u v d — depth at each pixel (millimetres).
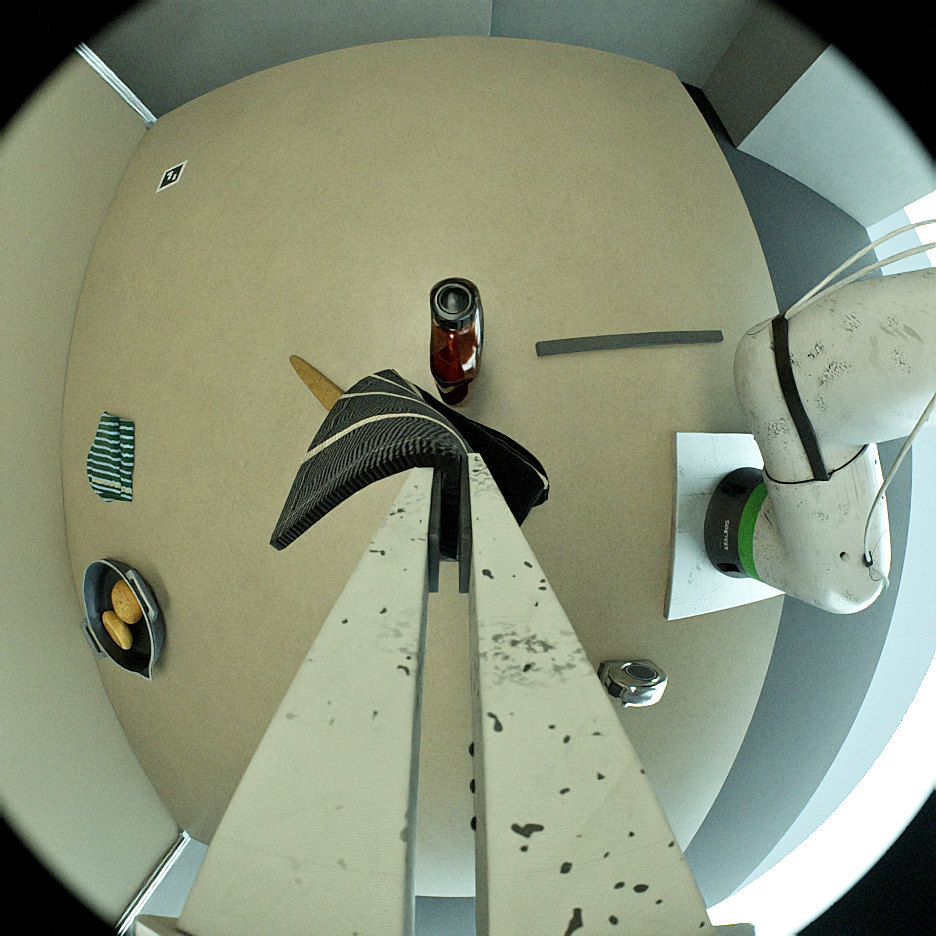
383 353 460
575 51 430
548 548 465
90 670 463
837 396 171
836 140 627
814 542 239
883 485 122
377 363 461
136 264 458
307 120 446
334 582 470
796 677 1259
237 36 527
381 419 144
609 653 469
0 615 259
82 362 466
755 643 467
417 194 452
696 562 448
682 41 789
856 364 145
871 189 761
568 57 432
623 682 408
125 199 453
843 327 150
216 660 478
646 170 444
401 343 459
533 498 432
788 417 229
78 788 270
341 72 440
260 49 653
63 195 299
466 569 77
